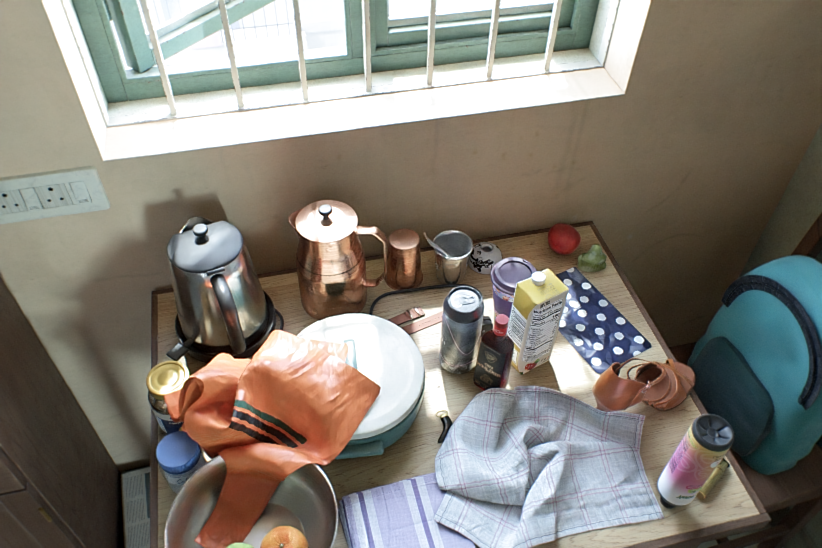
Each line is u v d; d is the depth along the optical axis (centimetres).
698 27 120.4
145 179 116.8
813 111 142.1
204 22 129.0
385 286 135.5
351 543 100.4
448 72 131.3
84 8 110.3
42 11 93.7
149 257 129.4
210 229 114.9
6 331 121.5
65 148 109.2
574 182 141.0
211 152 116.0
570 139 132.3
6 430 115.0
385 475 109.3
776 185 156.6
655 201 151.0
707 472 94.8
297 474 105.5
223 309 107.8
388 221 136.8
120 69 118.9
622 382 106.1
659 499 107.4
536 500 103.6
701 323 192.7
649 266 167.7
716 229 163.3
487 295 134.4
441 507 103.7
